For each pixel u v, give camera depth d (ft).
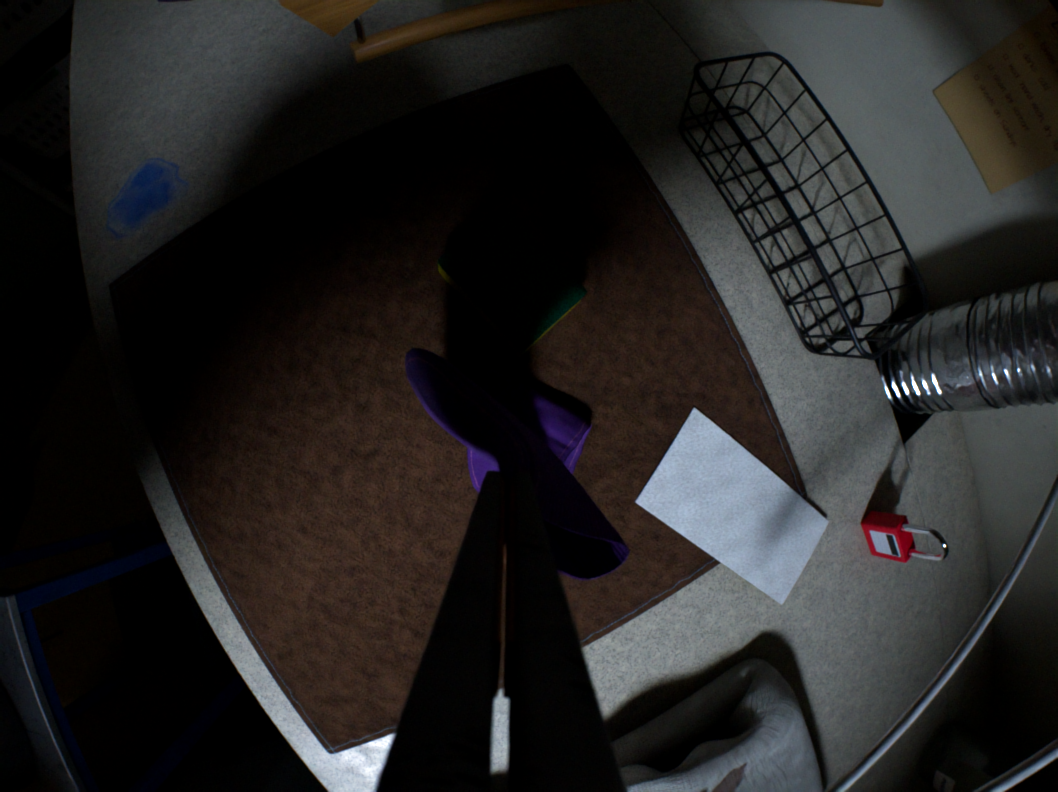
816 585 1.124
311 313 1.027
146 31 1.032
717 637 1.085
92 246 0.983
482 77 1.126
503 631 1.022
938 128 0.863
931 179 0.982
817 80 1.168
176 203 1.019
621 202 1.120
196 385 0.987
